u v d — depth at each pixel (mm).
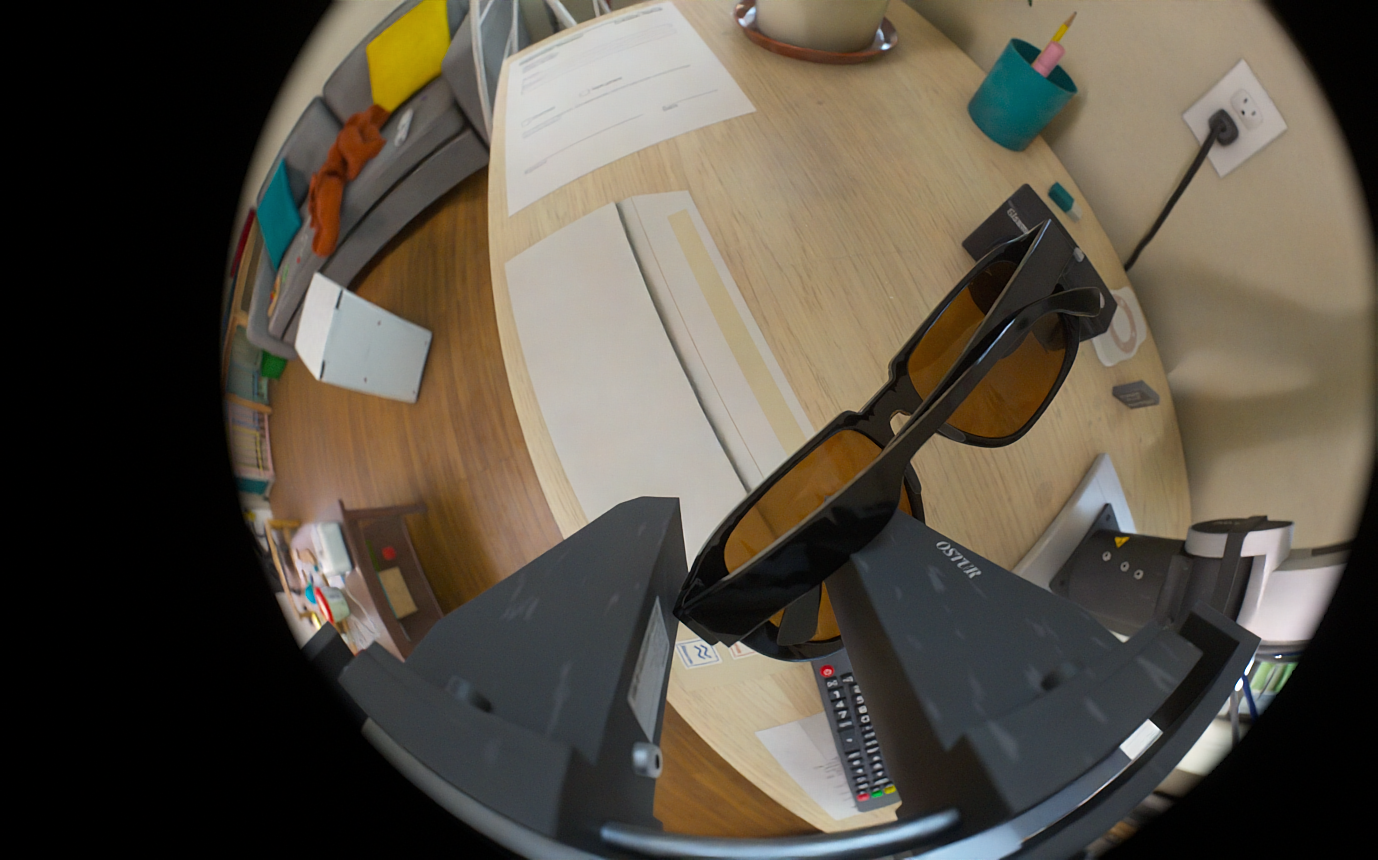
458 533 681
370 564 310
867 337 224
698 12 289
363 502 562
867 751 135
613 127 234
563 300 196
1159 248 251
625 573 52
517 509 753
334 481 509
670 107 245
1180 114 155
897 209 251
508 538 724
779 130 253
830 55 268
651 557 58
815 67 281
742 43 279
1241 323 169
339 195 363
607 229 210
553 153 221
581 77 244
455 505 702
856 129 265
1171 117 167
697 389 201
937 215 256
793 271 226
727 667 163
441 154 656
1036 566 194
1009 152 295
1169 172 201
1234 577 59
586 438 181
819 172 248
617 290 203
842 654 161
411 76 434
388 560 456
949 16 335
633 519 71
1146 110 190
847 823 120
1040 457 224
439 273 844
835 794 134
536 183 213
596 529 65
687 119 244
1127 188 260
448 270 854
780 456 199
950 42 342
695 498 184
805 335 218
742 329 213
